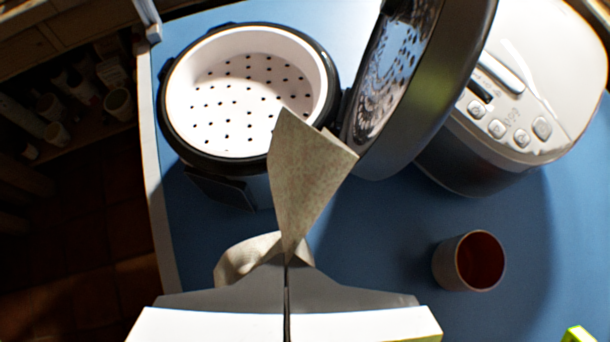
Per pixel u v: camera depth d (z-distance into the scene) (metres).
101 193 1.201
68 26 0.564
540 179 0.462
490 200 0.447
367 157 0.163
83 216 1.163
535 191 0.454
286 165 0.124
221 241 0.420
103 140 1.294
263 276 0.102
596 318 0.372
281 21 0.572
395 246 0.421
